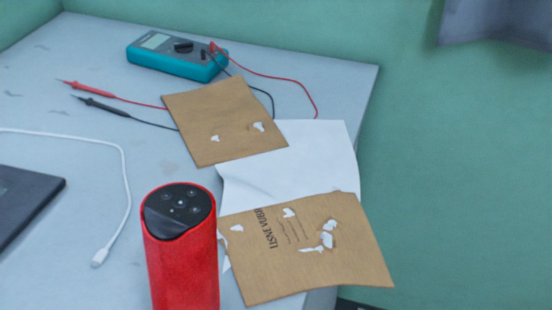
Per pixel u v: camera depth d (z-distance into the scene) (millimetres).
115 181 827
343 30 1108
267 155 886
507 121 1123
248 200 791
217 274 611
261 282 686
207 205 562
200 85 1043
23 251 720
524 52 1039
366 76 1089
